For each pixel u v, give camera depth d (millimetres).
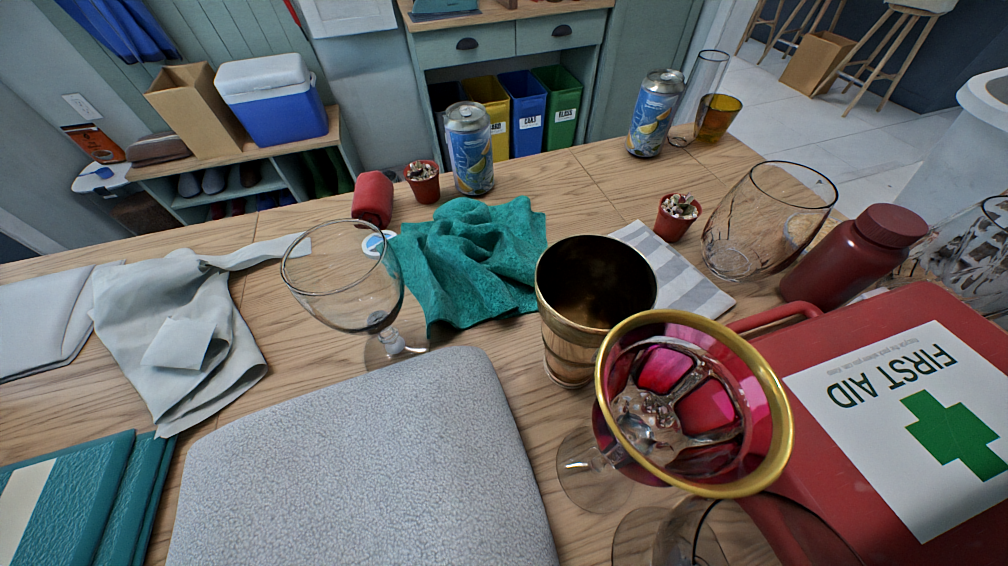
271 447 274
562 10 1485
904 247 307
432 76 1937
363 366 371
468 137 457
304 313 415
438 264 423
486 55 1544
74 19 1318
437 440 262
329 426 284
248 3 1483
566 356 277
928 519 211
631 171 579
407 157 2274
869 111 2627
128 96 1591
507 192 551
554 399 345
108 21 1310
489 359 344
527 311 405
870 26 2721
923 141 2361
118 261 470
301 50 1662
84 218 1626
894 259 313
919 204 554
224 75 1424
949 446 236
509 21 1470
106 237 1708
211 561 230
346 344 388
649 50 1757
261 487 257
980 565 198
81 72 1493
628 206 524
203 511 250
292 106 1533
